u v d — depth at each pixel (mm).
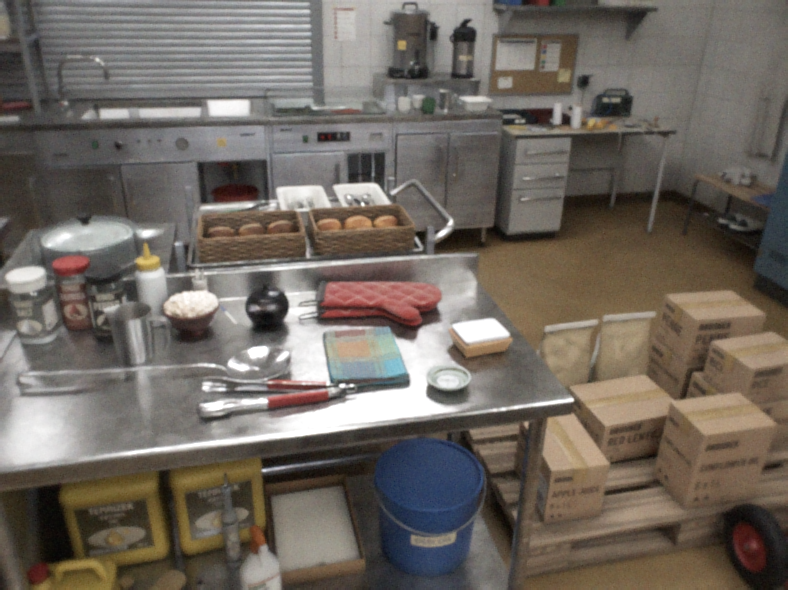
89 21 4061
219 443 1250
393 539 1775
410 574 1800
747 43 4686
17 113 3823
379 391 1414
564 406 1407
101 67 4182
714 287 4062
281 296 1639
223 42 4281
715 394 2423
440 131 4134
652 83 5139
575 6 4483
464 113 4143
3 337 1580
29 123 3593
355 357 1508
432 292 1750
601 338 2609
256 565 1594
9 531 1274
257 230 2024
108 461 1208
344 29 4453
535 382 1459
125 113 4239
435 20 4566
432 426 1348
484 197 4374
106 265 1563
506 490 2212
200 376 1449
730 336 2570
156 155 3806
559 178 4463
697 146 5284
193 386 1414
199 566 1808
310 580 1768
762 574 1984
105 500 1692
